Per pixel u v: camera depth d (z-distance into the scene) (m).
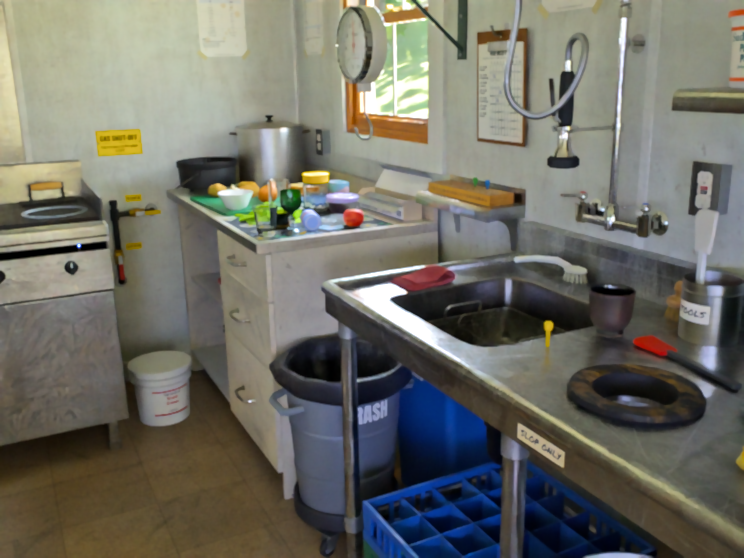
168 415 3.054
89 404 2.707
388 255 2.481
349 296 1.711
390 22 2.741
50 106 3.102
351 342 1.848
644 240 1.754
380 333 1.591
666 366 1.326
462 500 1.899
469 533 1.802
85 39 3.105
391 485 2.265
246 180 3.301
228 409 3.204
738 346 1.413
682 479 0.963
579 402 1.174
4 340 2.525
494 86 2.152
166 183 3.392
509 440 1.249
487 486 2.063
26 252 3.019
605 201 1.850
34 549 2.278
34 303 2.542
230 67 3.405
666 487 0.913
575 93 1.892
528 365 1.343
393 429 2.196
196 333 3.584
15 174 3.012
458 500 2.022
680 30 1.584
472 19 2.240
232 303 2.711
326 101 3.287
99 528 2.378
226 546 2.274
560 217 2.008
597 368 1.284
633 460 0.975
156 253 3.444
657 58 1.645
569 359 1.367
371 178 2.994
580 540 1.745
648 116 1.687
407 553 1.688
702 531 0.869
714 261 1.587
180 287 3.533
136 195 3.343
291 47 3.513
